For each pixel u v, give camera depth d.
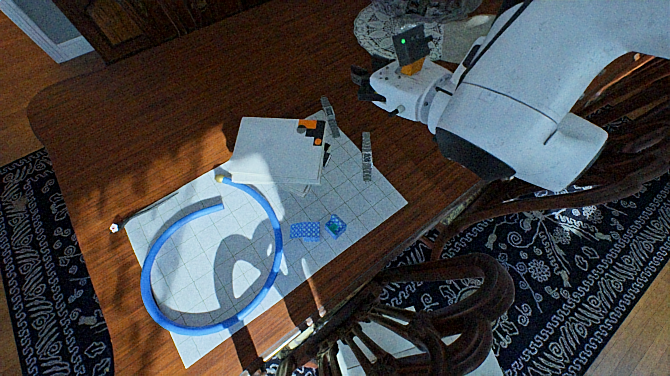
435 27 1.016
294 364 0.804
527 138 0.223
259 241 0.646
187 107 0.825
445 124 0.256
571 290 1.350
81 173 0.720
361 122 0.812
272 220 0.651
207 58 0.919
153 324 0.568
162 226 0.657
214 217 0.670
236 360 0.543
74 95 0.838
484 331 0.380
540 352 1.230
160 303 0.583
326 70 0.905
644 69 1.059
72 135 0.772
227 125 0.798
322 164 0.619
